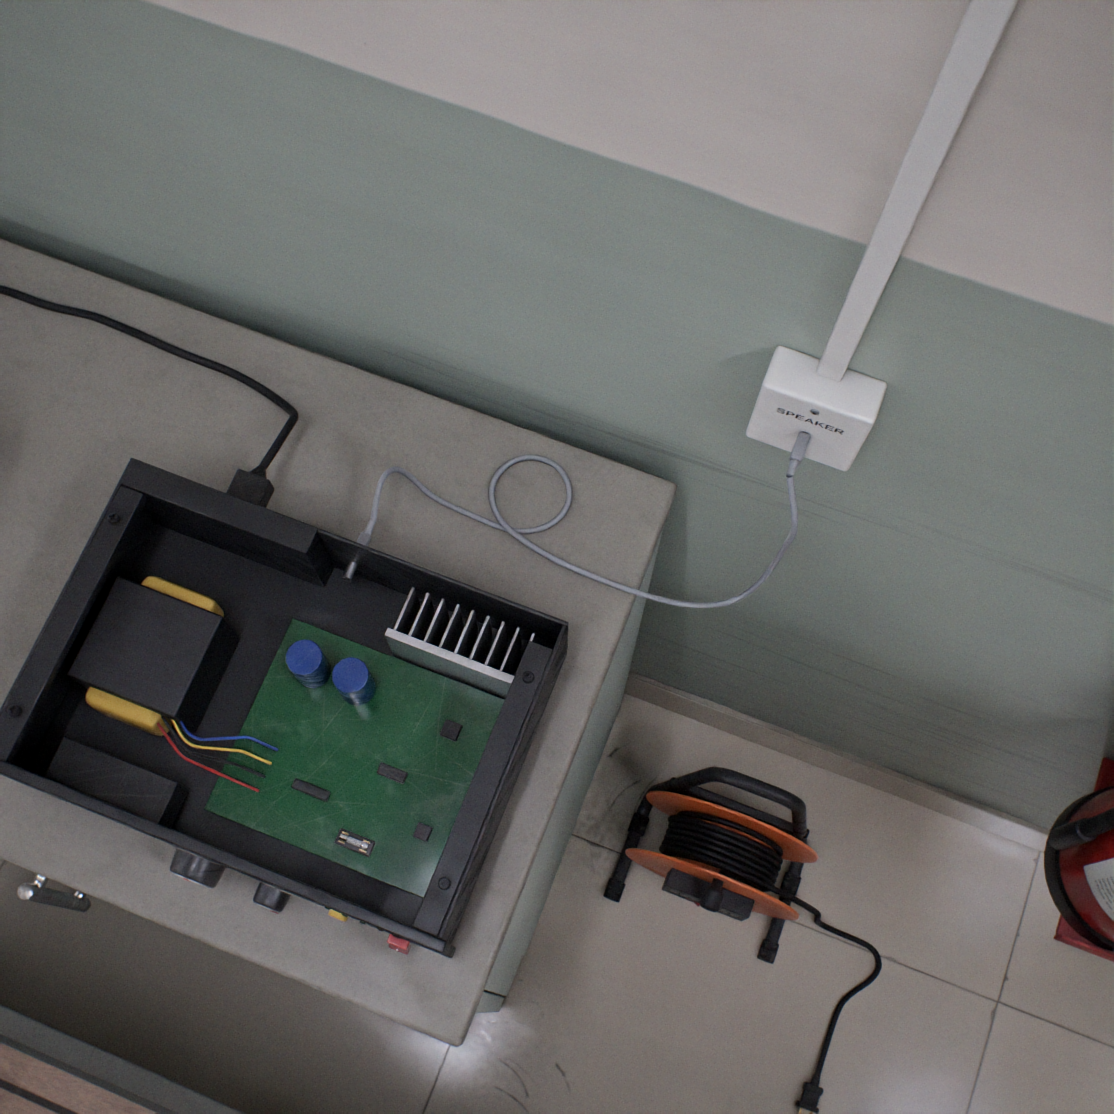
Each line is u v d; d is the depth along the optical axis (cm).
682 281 81.9
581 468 105.2
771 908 159.4
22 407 106.5
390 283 96.9
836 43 59.1
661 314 86.4
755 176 69.8
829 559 113.5
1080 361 74.0
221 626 94.7
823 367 82.4
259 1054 167.6
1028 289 69.9
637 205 76.2
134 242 107.3
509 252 86.5
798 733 169.6
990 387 79.8
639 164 72.6
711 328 85.7
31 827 96.8
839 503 102.5
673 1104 166.1
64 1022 168.6
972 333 75.4
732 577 126.4
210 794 96.5
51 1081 93.5
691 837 158.1
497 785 88.7
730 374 90.3
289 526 94.0
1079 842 118.3
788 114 64.5
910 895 173.8
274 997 169.6
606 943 171.8
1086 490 86.7
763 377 89.0
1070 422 80.0
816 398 83.1
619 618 101.7
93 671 93.1
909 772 166.7
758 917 172.8
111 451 105.5
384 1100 166.1
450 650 97.8
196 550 101.9
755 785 147.1
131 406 106.6
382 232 90.4
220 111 83.9
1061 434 81.6
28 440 105.7
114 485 104.6
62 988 169.8
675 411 98.6
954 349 77.6
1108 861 115.8
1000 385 79.2
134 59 82.1
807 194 69.6
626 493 104.6
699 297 82.8
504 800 93.5
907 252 70.9
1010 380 78.3
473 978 93.9
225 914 95.1
